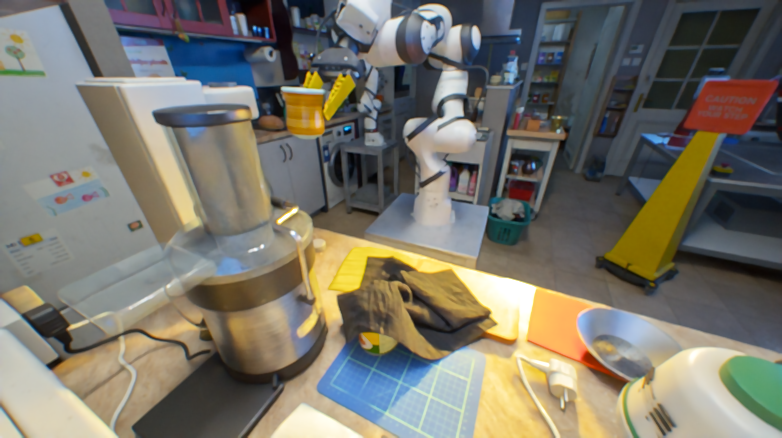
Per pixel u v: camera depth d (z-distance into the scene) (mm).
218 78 2152
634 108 3466
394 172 2821
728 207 2136
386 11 616
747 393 199
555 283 1926
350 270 668
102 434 199
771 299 1784
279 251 430
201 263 402
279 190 2230
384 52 650
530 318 540
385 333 400
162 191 429
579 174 3959
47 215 1079
